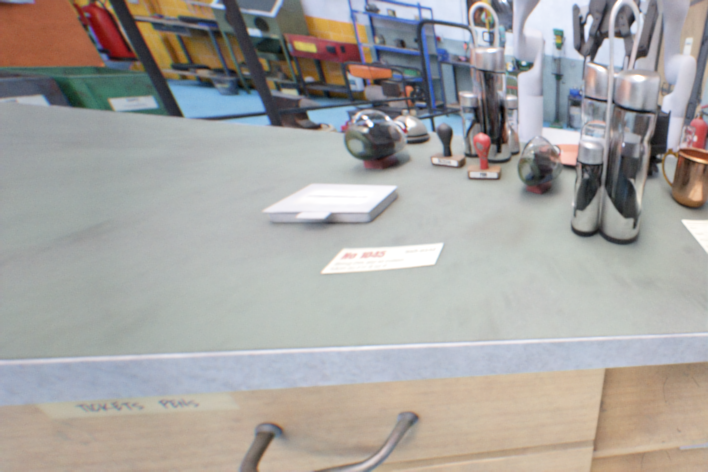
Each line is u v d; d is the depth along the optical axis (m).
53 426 0.214
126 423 0.224
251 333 0.206
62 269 0.229
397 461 0.301
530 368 0.245
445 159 0.524
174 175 0.392
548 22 5.113
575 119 5.524
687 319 0.278
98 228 0.273
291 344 0.203
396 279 0.270
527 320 0.250
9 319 0.191
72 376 0.179
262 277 0.250
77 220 0.292
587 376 0.291
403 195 0.413
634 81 0.300
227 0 0.738
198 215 0.311
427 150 0.594
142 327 0.199
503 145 0.577
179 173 0.398
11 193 0.314
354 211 0.333
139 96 2.163
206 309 0.217
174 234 0.281
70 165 0.377
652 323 0.268
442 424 0.287
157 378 0.190
